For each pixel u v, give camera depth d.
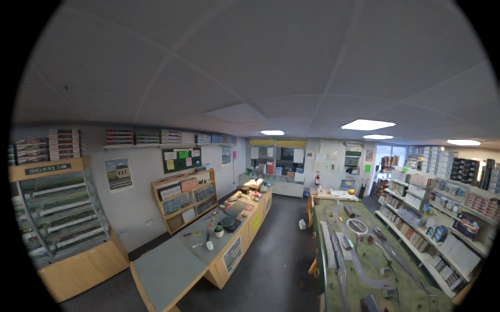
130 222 0.867
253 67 0.354
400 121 0.525
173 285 0.314
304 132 2.360
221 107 0.846
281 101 0.717
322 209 1.538
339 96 0.500
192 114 0.968
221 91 0.558
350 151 3.062
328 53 0.224
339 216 1.266
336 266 0.539
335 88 0.428
